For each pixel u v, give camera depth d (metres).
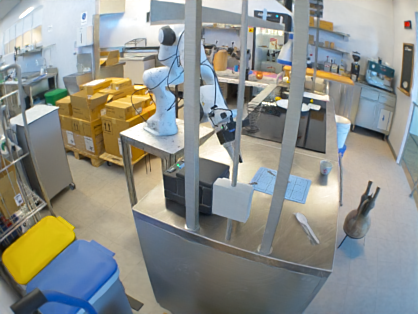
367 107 3.605
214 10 0.863
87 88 2.957
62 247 0.894
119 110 2.406
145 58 5.002
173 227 0.802
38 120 1.778
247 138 1.390
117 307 0.913
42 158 1.895
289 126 0.518
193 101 0.592
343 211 2.152
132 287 1.452
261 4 4.217
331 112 1.900
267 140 1.376
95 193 2.337
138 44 5.768
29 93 3.447
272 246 0.720
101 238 1.825
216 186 0.664
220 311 0.948
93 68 3.341
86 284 0.745
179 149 1.350
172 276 0.958
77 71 3.511
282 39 4.324
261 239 0.749
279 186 0.586
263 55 4.631
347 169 2.842
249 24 1.273
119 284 0.908
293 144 0.530
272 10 4.186
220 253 0.761
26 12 3.661
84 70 3.337
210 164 0.891
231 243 0.736
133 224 2.010
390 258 1.508
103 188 2.420
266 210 0.873
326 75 3.110
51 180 2.038
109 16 5.753
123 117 2.416
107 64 3.800
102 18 5.871
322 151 1.269
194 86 0.576
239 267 0.755
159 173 2.712
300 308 0.733
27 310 0.231
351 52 3.847
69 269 0.782
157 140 1.438
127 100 2.590
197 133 0.645
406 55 2.606
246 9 0.457
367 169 2.838
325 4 3.652
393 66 3.422
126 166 1.614
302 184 1.008
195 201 0.732
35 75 3.815
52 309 0.588
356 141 3.606
